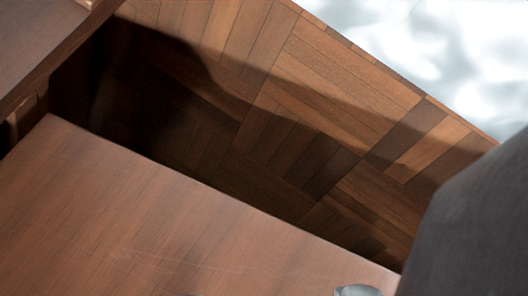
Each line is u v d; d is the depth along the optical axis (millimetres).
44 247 422
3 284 407
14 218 436
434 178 561
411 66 446
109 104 776
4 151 684
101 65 711
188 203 441
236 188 776
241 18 527
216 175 776
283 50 531
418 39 424
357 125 558
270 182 720
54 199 445
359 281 404
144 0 576
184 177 454
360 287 170
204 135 714
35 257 418
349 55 495
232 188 782
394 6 413
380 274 406
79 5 516
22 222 434
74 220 435
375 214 658
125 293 401
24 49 484
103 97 769
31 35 491
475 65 416
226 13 532
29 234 429
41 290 404
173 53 618
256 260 414
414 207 611
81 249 421
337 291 171
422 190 583
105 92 757
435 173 554
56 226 432
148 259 416
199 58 603
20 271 412
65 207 441
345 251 417
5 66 473
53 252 420
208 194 445
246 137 671
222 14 535
